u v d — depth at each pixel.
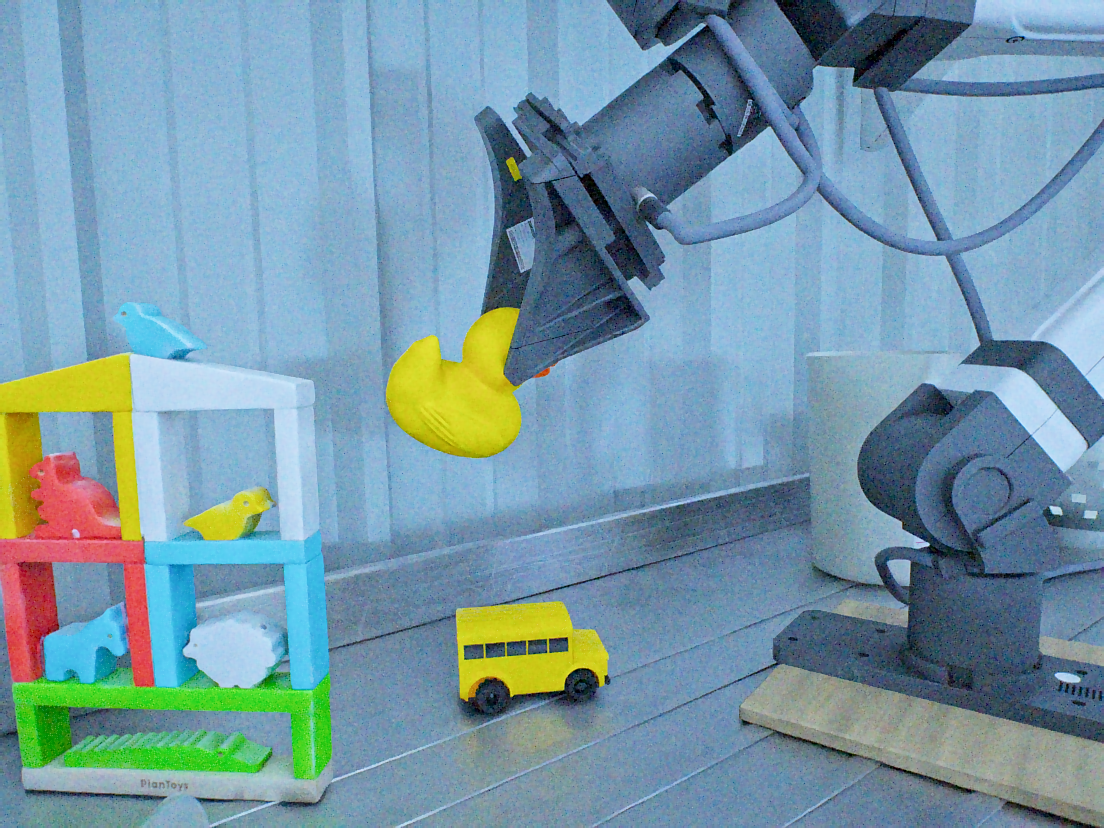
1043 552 0.351
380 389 0.559
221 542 0.312
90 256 0.455
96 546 0.317
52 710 0.339
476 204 0.623
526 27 0.637
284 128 0.527
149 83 0.475
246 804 0.321
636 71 0.713
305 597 0.313
